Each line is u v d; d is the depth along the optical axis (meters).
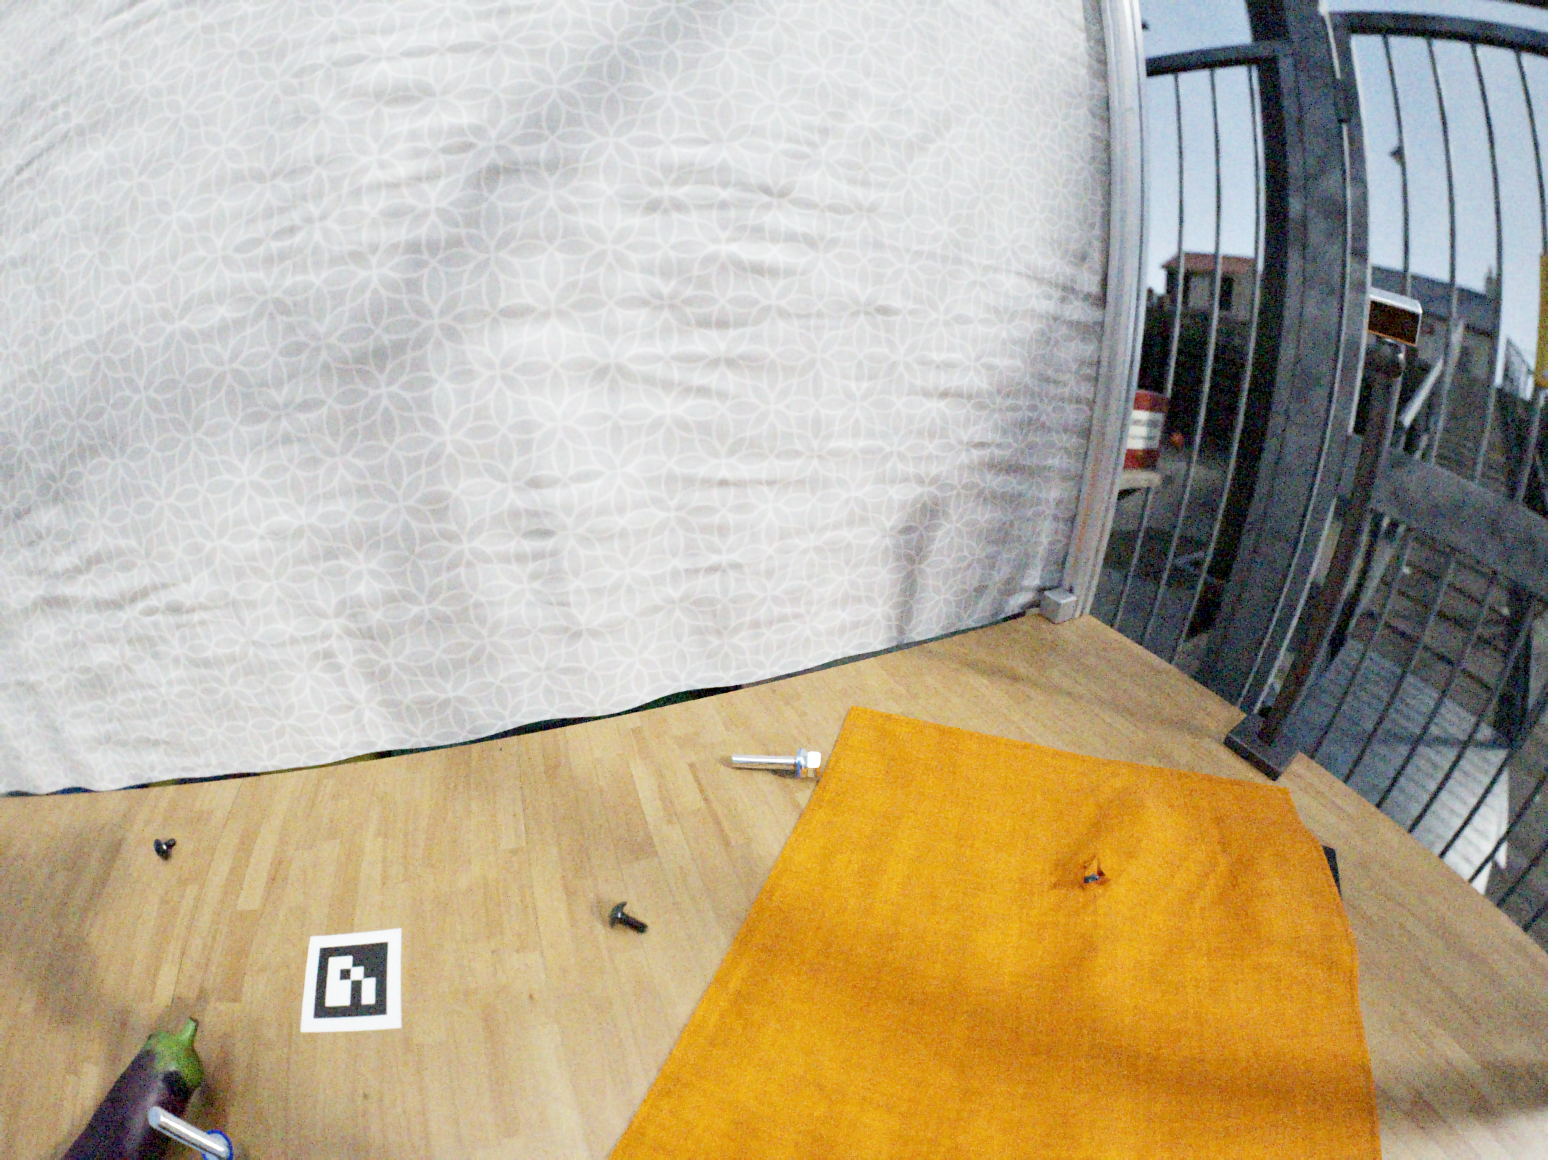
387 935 0.220
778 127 0.282
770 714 0.417
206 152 0.145
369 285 0.233
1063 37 0.305
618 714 0.590
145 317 0.167
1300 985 0.162
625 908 0.261
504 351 0.286
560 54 0.214
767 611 0.432
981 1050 0.185
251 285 0.200
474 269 0.260
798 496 0.402
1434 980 0.116
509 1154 0.134
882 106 0.298
